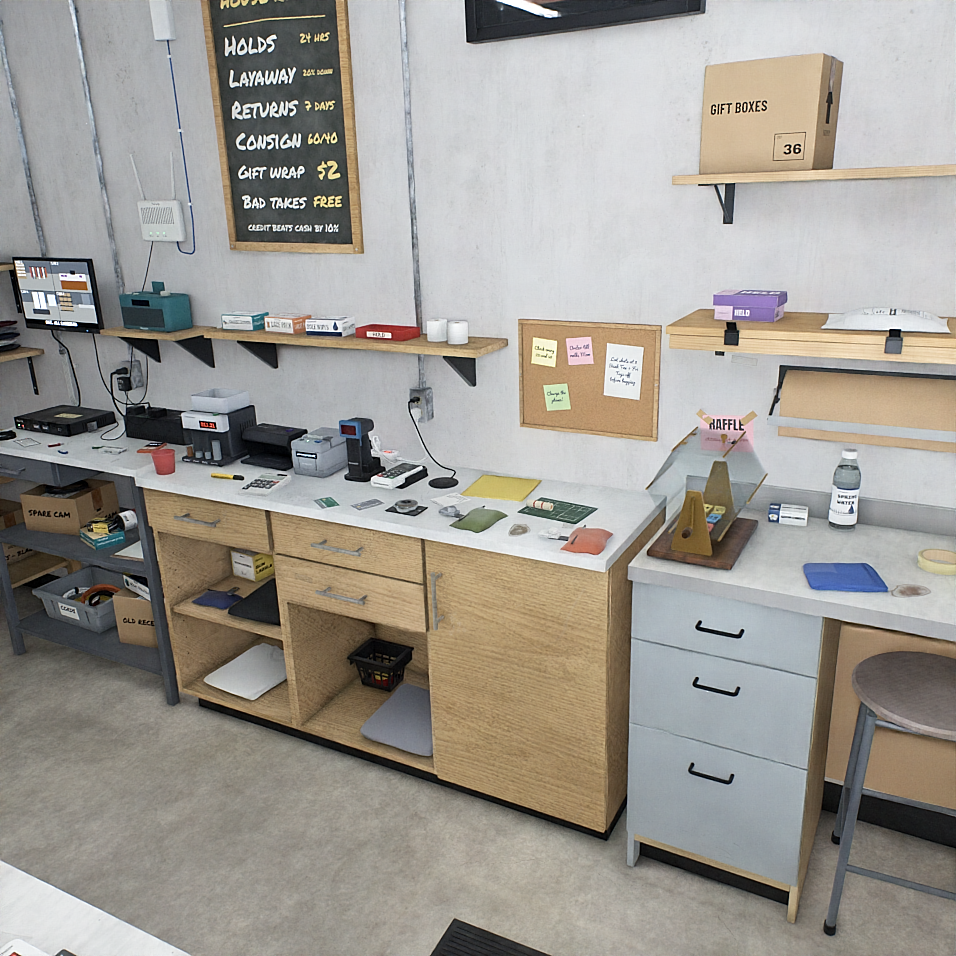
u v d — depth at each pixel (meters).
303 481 2.713
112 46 2.962
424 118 2.505
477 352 2.428
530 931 2.183
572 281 2.441
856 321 1.921
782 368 2.233
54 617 3.562
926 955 2.093
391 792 2.688
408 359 2.777
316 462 2.713
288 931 2.208
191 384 3.267
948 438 1.933
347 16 2.517
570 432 2.568
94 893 2.351
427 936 2.178
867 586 1.887
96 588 3.610
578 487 2.583
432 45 2.429
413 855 2.437
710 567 2.033
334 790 2.706
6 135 3.329
